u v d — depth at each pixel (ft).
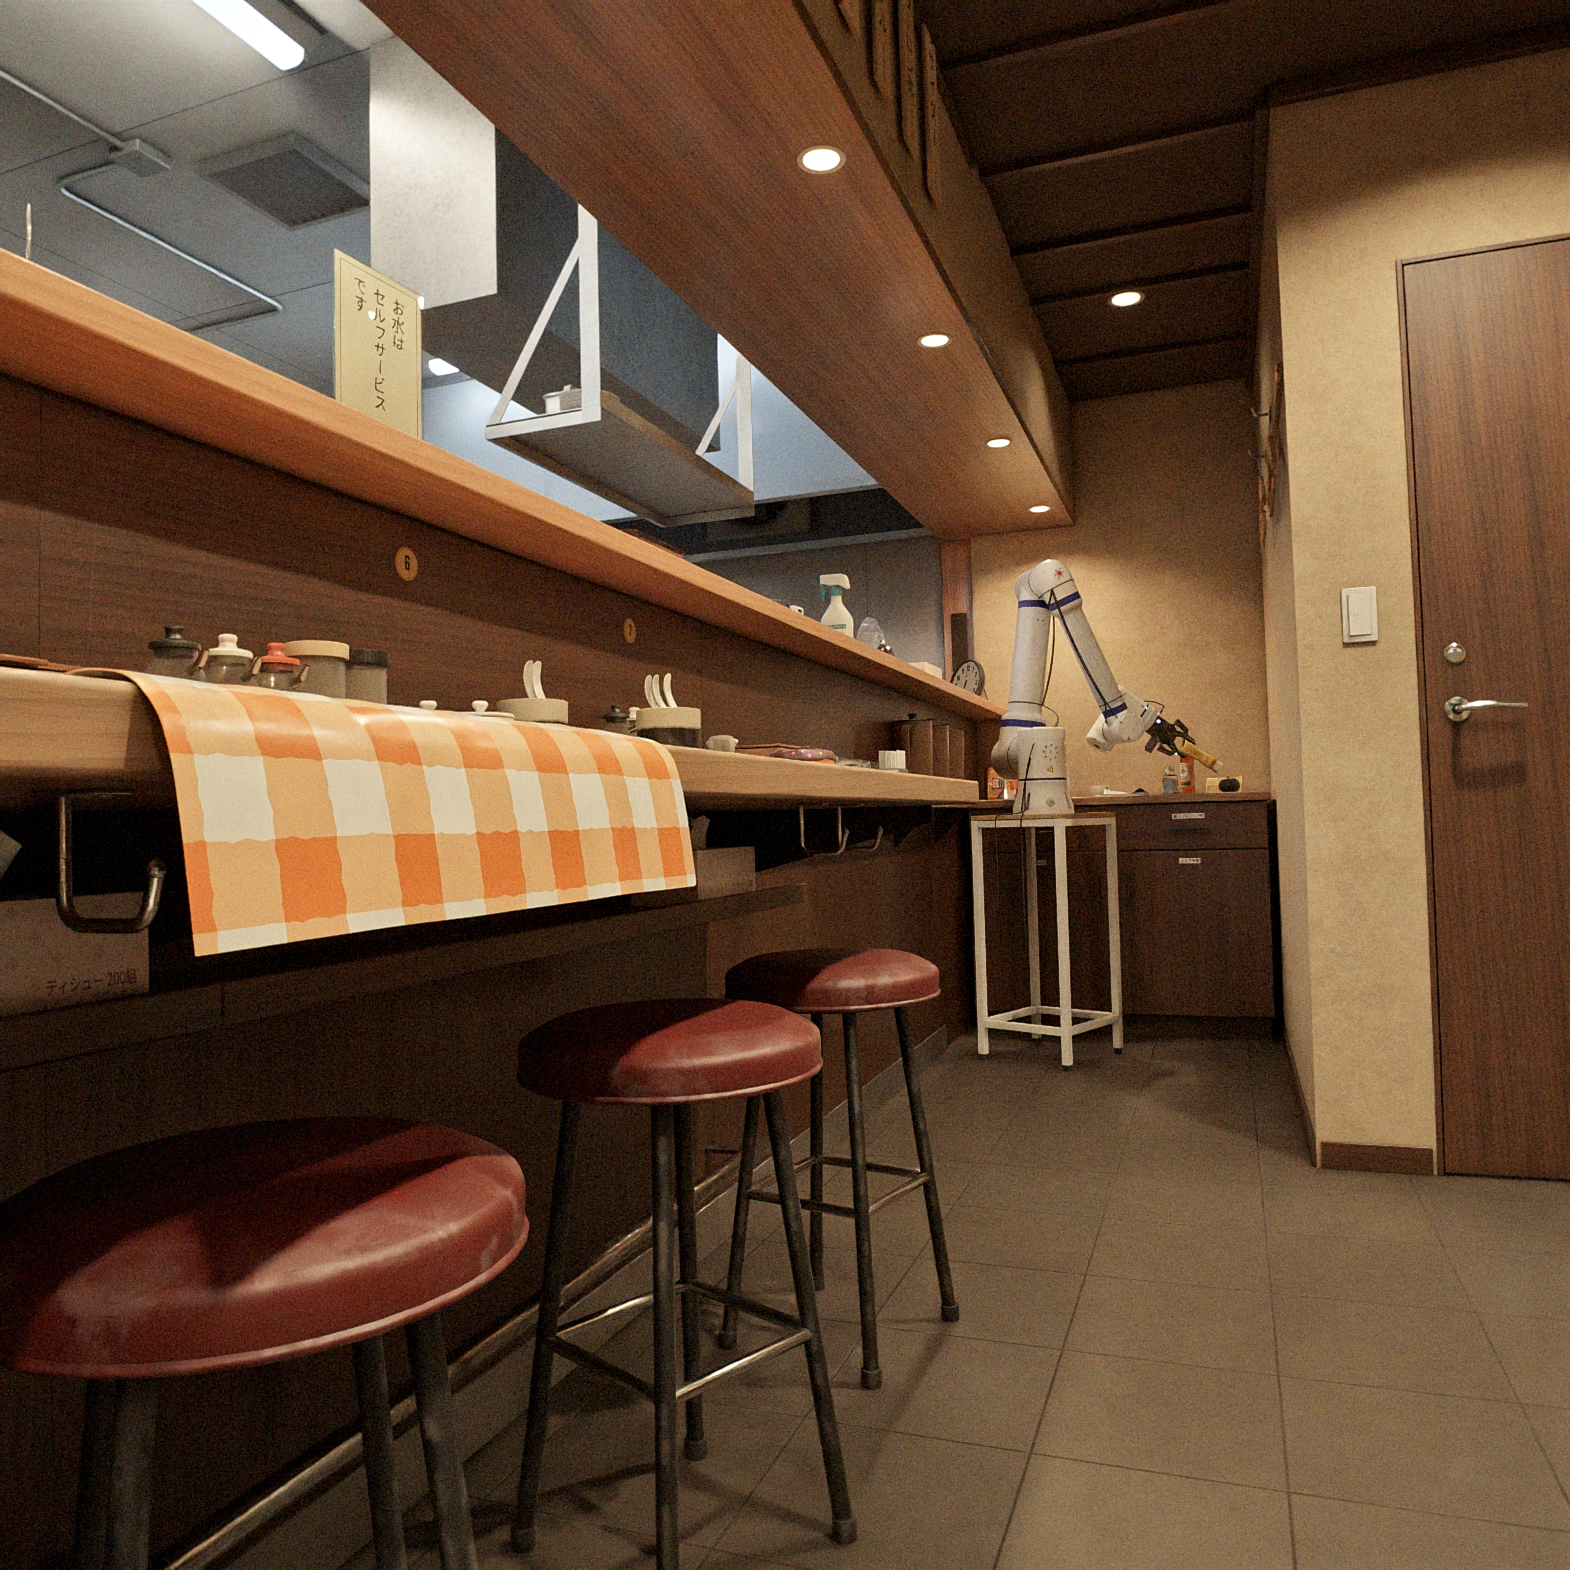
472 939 3.925
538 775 2.291
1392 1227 7.122
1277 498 10.241
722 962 7.422
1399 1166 8.166
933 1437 4.863
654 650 6.706
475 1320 4.893
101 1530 2.468
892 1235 7.281
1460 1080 8.058
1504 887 7.989
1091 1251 6.908
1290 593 9.018
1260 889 13.024
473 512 4.711
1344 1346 5.559
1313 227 8.517
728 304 8.433
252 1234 2.030
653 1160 3.836
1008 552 15.484
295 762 1.686
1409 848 8.216
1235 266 11.427
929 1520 4.277
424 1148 2.534
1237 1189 7.954
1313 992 8.417
